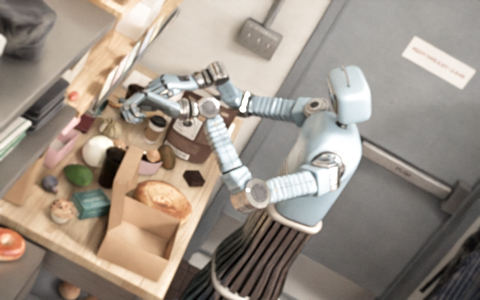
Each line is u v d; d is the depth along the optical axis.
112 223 2.208
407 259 3.679
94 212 2.383
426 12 3.073
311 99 2.719
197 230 3.698
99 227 2.380
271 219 2.641
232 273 2.766
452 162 3.377
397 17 3.107
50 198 2.378
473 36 3.082
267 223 2.654
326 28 3.065
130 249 2.248
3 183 1.609
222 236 3.835
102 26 1.723
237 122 3.278
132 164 2.202
